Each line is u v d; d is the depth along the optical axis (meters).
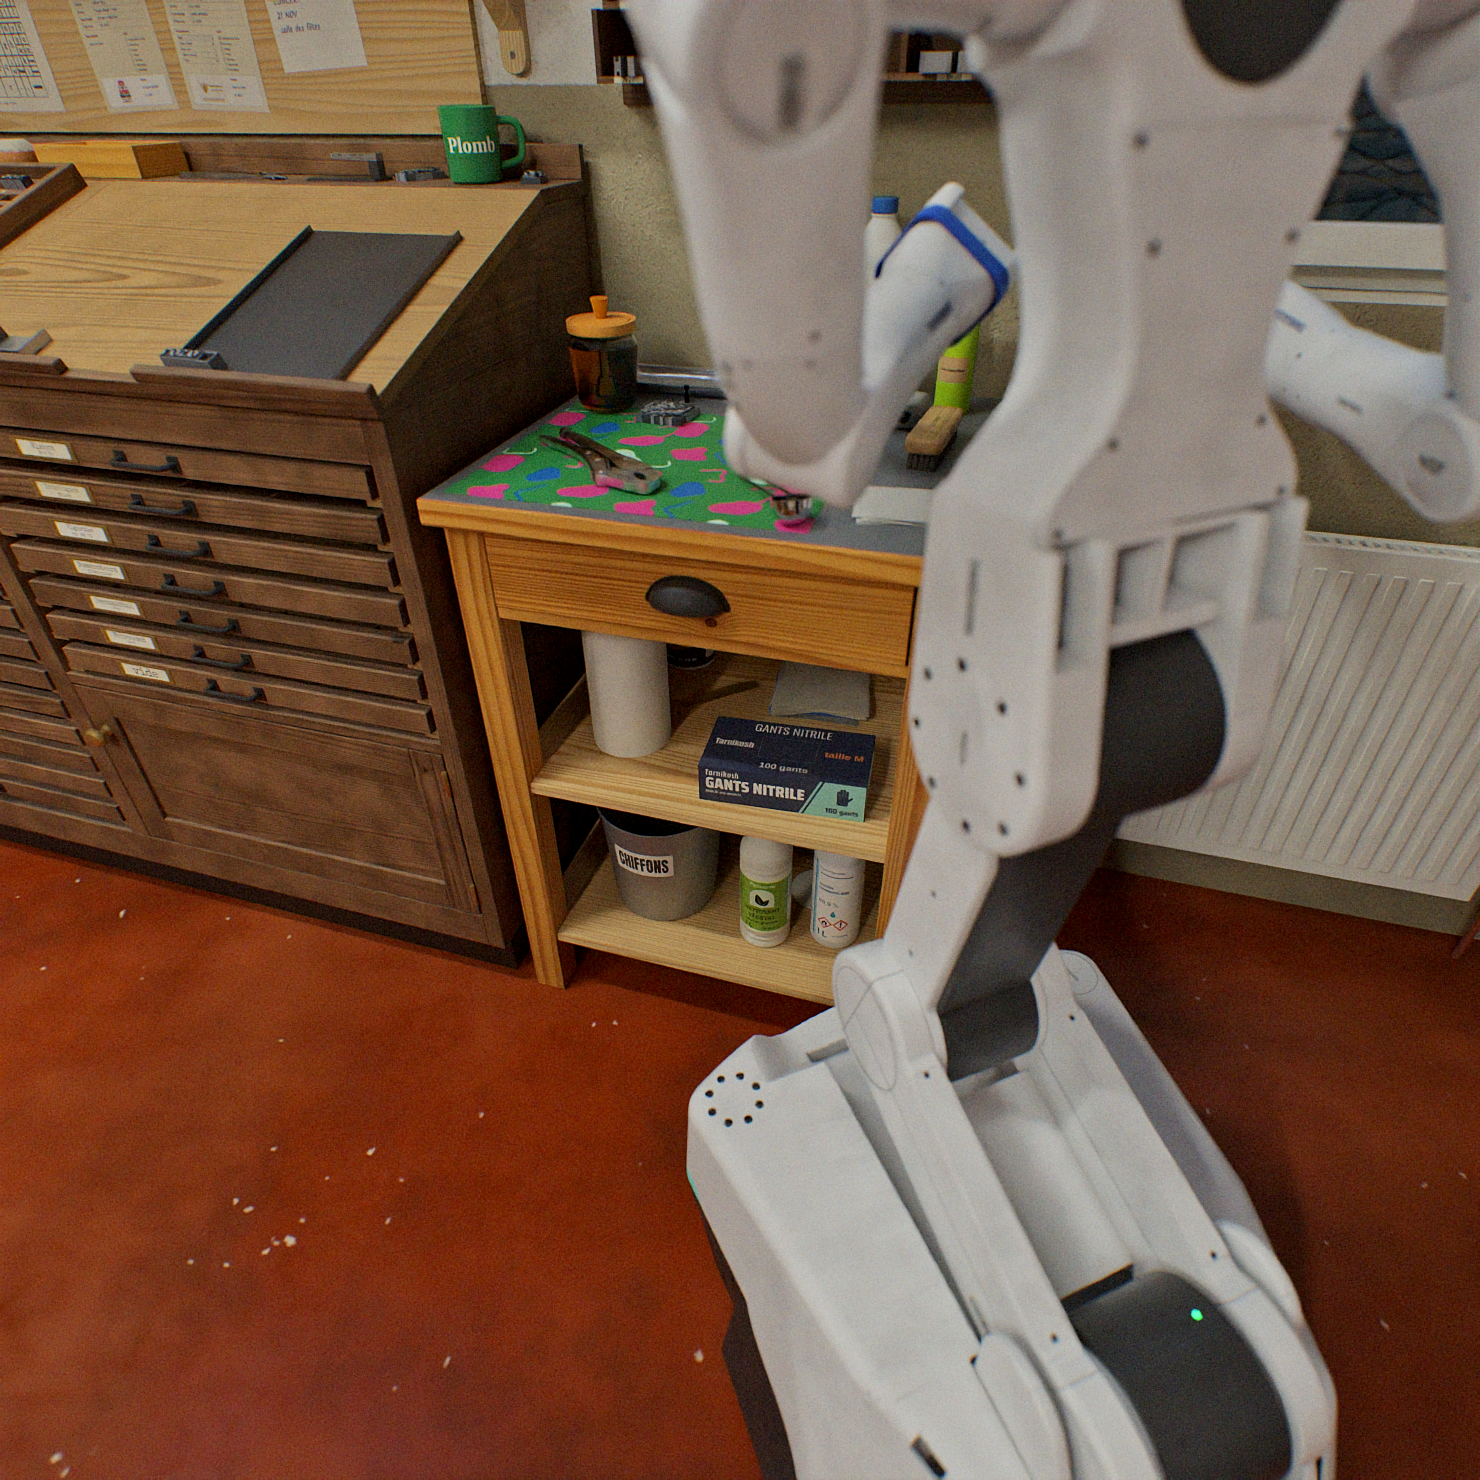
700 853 1.435
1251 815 1.540
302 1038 1.489
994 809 0.604
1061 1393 0.697
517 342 1.246
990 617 0.560
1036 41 0.428
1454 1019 1.502
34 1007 1.543
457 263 1.135
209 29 1.381
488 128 1.258
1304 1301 1.159
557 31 1.263
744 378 0.510
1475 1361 1.103
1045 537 0.506
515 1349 1.121
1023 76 0.451
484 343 1.170
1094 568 0.518
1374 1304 1.155
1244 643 0.576
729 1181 0.930
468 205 1.227
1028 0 0.399
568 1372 1.101
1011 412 0.553
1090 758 0.561
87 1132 1.358
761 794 1.243
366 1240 1.228
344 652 1.233
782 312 0.464
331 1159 1.321
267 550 1.169
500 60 1.304
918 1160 0.863
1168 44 0.409
